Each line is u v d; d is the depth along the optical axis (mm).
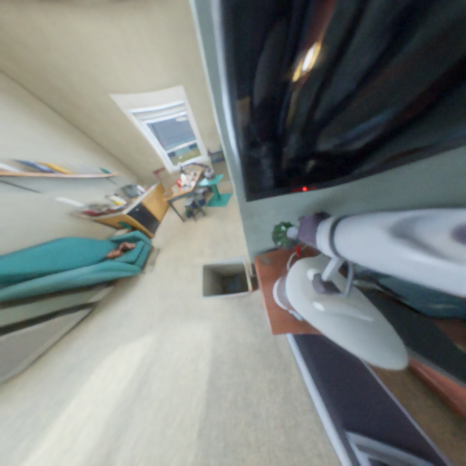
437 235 63
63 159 1601
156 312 1081
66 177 1546
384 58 100
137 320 1078
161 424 717
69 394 936
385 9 89
